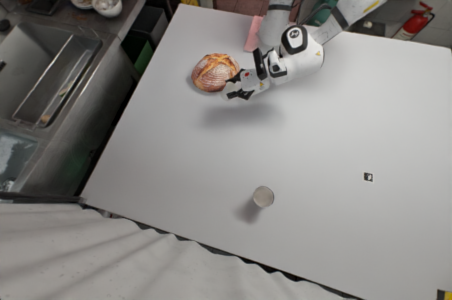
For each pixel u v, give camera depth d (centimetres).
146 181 81.0
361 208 74.9
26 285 24.1
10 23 93.3
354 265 68.6
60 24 92.0
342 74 96.1
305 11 180.2
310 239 71.8
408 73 95.0
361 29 168.9
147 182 80.8
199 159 83.5
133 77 111.5
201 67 88.4
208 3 199.1
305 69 63.8
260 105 91.6
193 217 75.6
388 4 158.9
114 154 85.5
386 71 95.8
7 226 41.2
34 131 73.1
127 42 130.2
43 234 39.4
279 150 83.8
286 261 69.6
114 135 88.7
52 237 39.5
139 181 81.1
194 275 43.1
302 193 77.4
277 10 85.7
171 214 76.2
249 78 70.7
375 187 77.4
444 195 75.7
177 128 88.9
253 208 76.1
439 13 154.5
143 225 142.7
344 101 90.9
